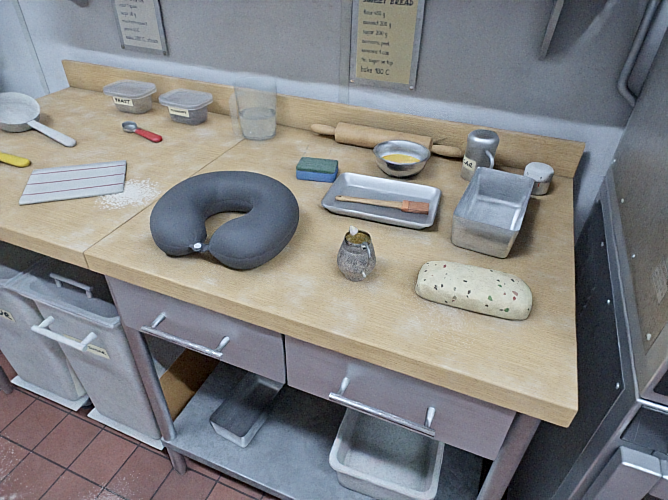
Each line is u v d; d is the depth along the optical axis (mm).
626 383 656
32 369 1498
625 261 801
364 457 1285
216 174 953
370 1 1141
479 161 1090
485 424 725
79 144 1254
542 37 1052
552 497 857
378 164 1126
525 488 1082
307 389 863
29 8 1577
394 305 771
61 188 1047
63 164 1158
